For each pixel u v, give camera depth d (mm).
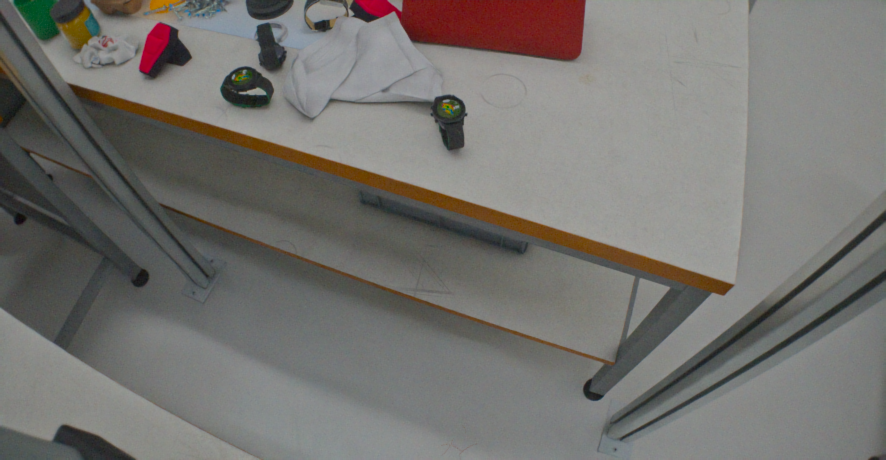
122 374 1364
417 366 1392
